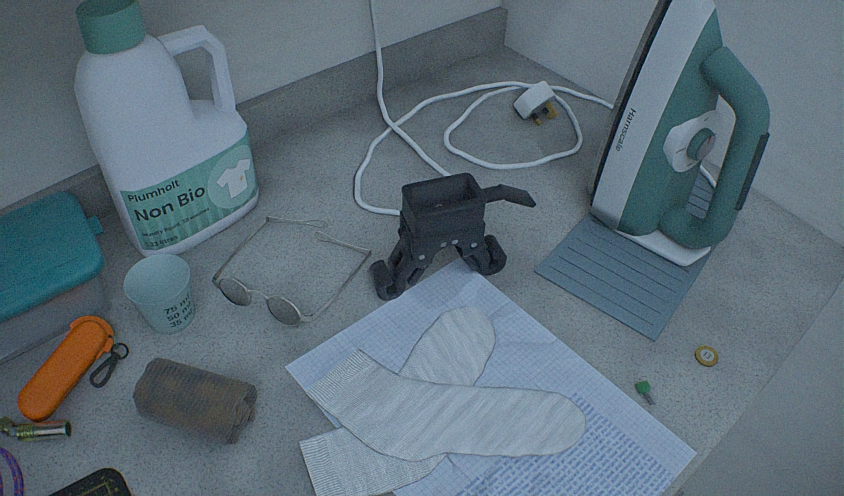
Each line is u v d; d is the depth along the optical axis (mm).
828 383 777
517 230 685
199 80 690
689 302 617
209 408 463
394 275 598
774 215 715
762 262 659
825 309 738
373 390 525
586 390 543
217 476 476
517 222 694
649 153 601
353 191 723
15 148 583
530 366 560
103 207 673
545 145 796
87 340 536
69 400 516
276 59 745
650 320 594
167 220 605
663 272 641
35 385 494
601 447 503
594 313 605
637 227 655
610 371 558
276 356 561
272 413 520
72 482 462
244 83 734
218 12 657
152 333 573
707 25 523
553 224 693
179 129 563
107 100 501
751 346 578
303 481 478
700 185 743
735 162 546
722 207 580
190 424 467
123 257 640
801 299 621
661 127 582
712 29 523
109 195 670
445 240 568
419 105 841
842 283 704
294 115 788
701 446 503
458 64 934
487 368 558
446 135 793
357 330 584
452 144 791
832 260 663
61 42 558
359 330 584
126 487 461
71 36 561
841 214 669
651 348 576
